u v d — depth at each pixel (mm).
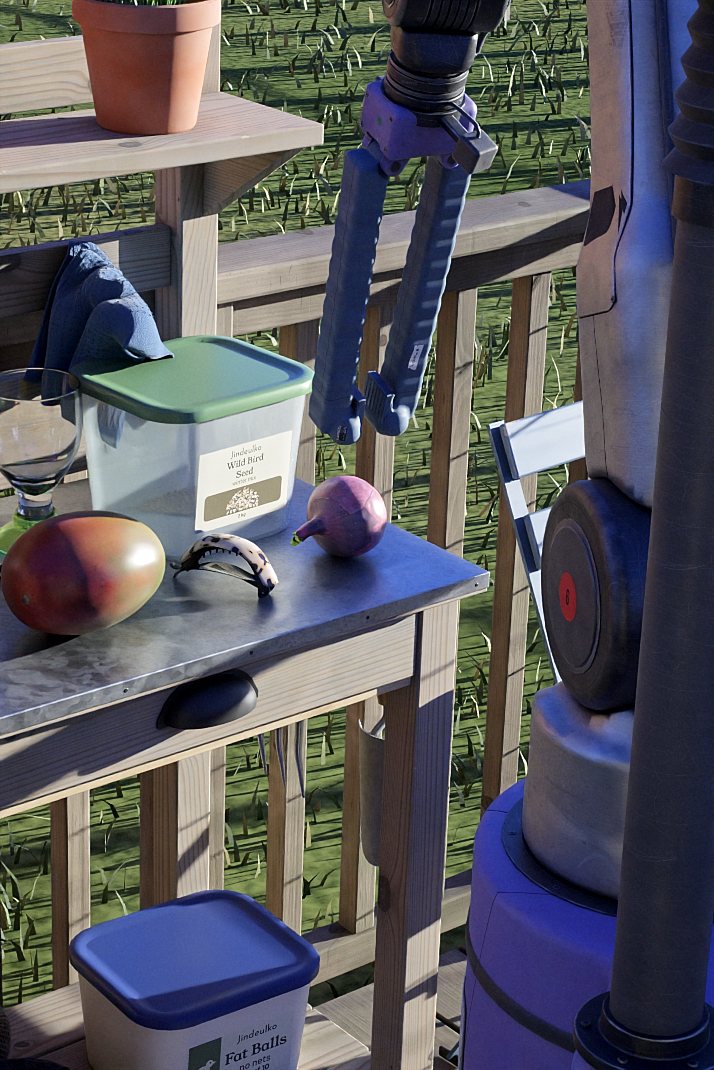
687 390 1213
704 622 1253
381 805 2396
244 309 2541
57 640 2039
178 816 2607
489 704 3027
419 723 2240
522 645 2991
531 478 2907
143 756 2042
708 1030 1368
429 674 2228
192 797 2611
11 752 1952
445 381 2783
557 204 2779
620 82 1449
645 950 1330
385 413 2129
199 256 2388
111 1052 2388
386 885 2329
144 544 2034
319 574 2185
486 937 1536
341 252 2008
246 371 2239
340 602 2130
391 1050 2382
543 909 1495
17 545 2015
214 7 2139
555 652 1530
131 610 2032
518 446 2619
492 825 1590
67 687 1958
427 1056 2399
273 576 2127
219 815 2732
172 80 2142
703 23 1151
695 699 1270
